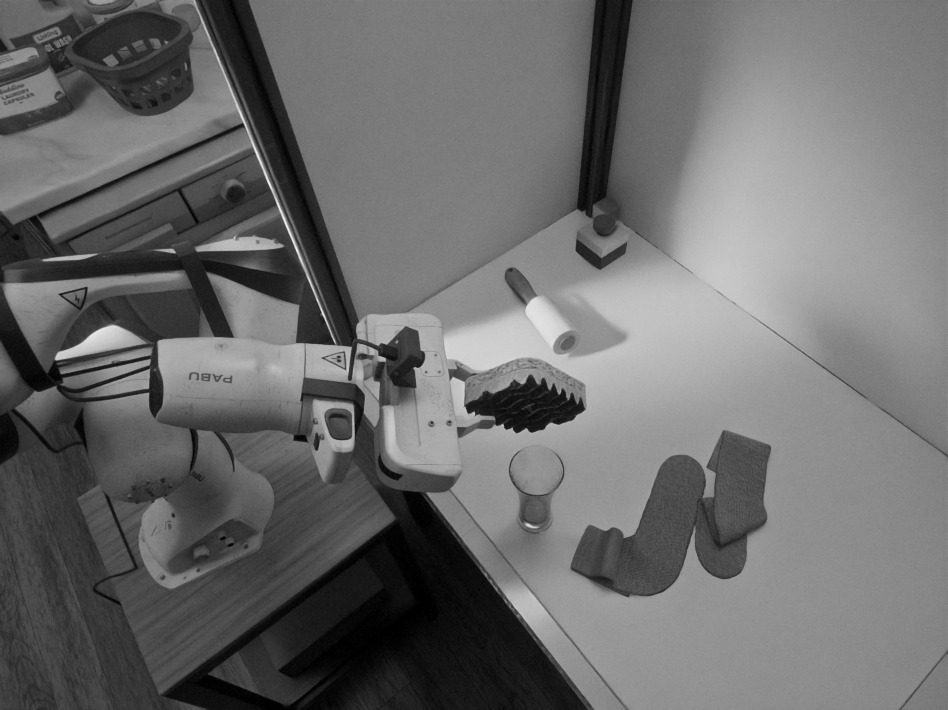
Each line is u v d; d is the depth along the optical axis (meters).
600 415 0.989
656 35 0.932
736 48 0.838
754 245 0.996
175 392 0.527
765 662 0.774
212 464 0.888
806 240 0.912
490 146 0.998
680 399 0.997
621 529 0.881
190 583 0.995
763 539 0.861
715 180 0.989
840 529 0.863
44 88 1.310
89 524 1.064
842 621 0.796
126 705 1.501
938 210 0.740
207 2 0.582
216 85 1.410
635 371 1.033
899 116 0.719
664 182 1.083
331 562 1.002
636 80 1.010
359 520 1.040
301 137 0.778
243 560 1.012
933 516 0.866
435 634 1.553
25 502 1.828
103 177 1.272
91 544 1.741
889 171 0.762
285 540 1.027
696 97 0.933
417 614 1.456
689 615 0.810
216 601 0.977
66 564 1.712
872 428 0.949
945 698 0.659
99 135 1.322
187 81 1.421
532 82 0.966
